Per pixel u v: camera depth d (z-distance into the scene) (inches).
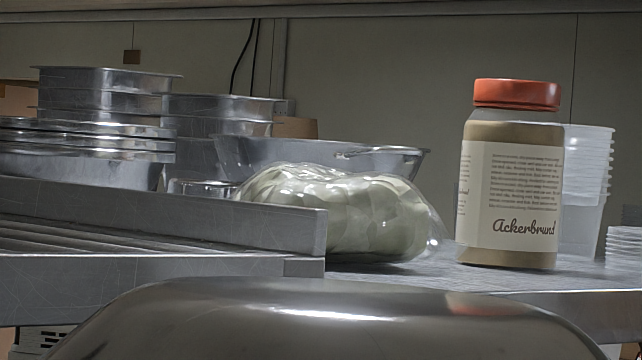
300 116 169.44
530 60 147.52
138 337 20.51
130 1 182.05
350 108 164.11
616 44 140.70
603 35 141.74
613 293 49.04
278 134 152.75
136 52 189.88
